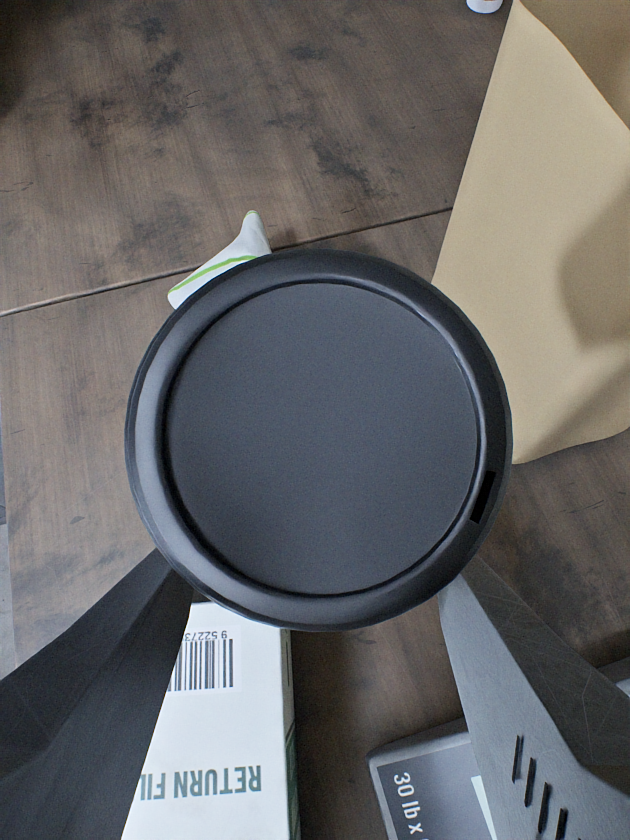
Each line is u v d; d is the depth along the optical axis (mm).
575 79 223
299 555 78
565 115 233
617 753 64
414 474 78
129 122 567
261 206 513
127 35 636
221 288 79
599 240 235
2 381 434
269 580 78
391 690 336
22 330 455
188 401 80
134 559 372
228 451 79
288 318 80
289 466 79
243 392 80
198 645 256
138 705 90
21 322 458
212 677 250
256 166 537
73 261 486
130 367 438
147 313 461
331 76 597
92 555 374
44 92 591
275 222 504
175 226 503
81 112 575
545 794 71
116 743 83
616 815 57
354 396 79
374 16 647
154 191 523
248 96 584
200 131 560
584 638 348
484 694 90
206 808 228
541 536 377
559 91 234
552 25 267
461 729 279
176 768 234
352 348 80
